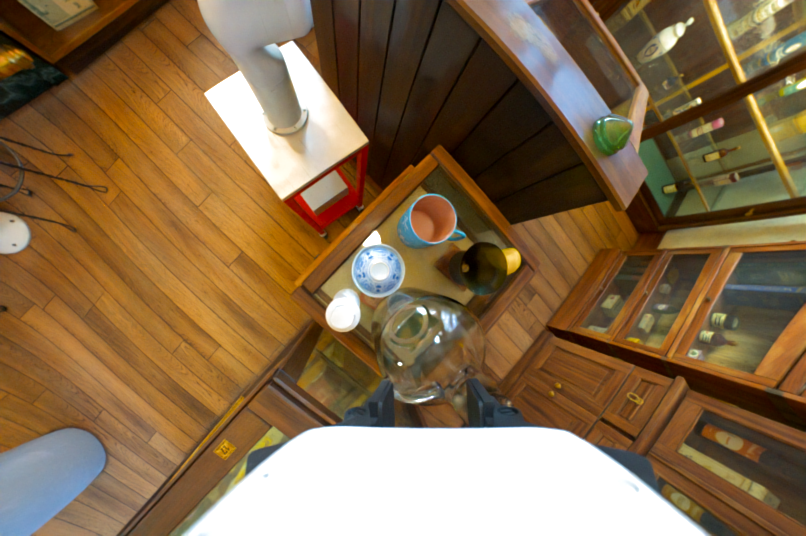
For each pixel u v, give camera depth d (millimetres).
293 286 1306
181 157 1156
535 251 1566
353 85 671
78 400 1104
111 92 1053
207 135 1174
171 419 1213
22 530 858
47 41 912
